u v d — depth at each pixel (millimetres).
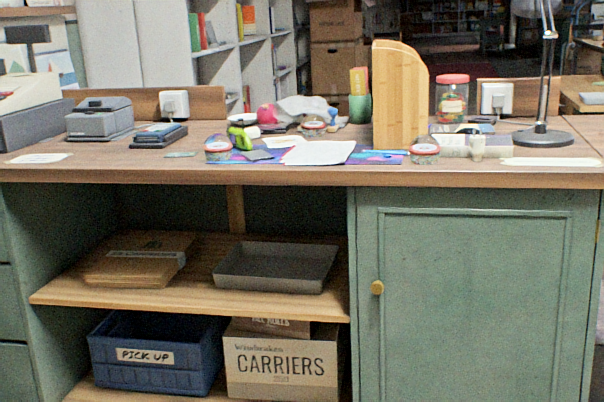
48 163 1684
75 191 2070
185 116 2160
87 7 3158
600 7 9106
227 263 1930
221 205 2253
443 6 19466
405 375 1624
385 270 1543
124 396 2019
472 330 1543
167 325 2272
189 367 1961
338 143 1653
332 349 1866
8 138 1829
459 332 1553
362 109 1954
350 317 1606
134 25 3137
